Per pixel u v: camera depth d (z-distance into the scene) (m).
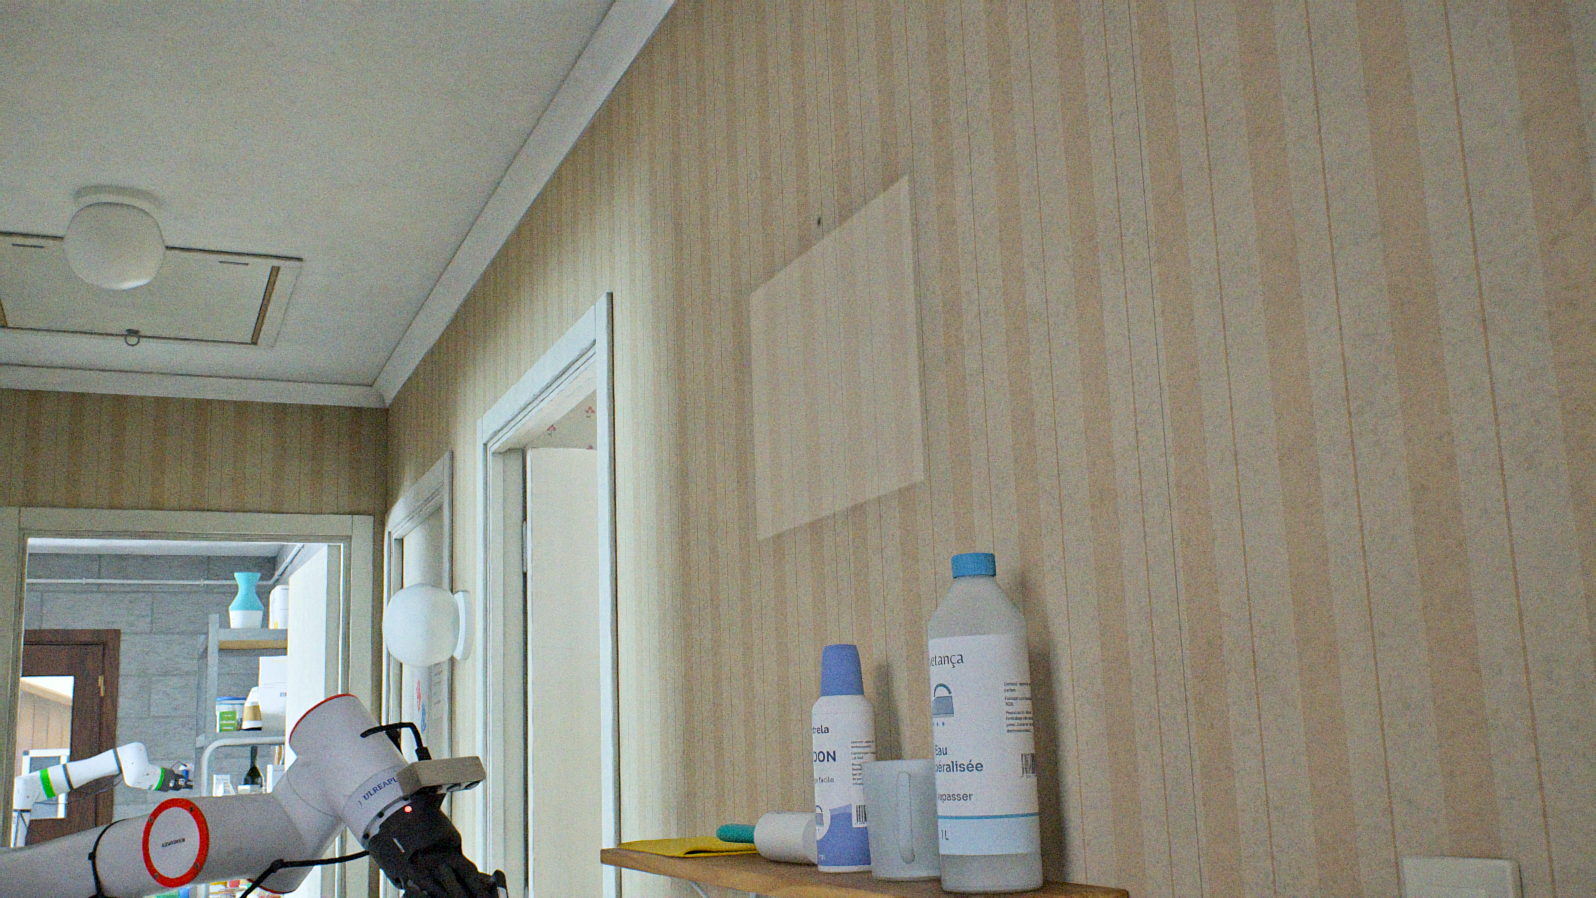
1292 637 0.962
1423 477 0.869
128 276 2.909
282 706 5.584
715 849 1.613
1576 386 0.778
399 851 1.405
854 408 1.567
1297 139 0.976
